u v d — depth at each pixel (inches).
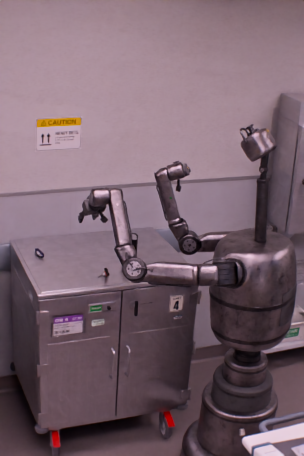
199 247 136.57
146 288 137.70
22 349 150.20
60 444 151.13
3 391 167.25
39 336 133.29
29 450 148.34
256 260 122.48
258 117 164.91
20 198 151.54
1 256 154.01
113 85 149.52
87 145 152.57
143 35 147.59
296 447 92.59
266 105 164.47
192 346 146.97
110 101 150.65
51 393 139.00
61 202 155.31
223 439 136.50
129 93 151.48
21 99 143.55
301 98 160.70
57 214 156.03
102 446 151.58
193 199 166.86
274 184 171.34
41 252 143.32
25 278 139.99
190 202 166.87
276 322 126.45
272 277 123.05
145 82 151.81
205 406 138.13
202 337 183.17
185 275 122.03
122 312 137.79
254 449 86.71
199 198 167.33
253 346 127.69
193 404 167.90
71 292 132.03
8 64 139.79
